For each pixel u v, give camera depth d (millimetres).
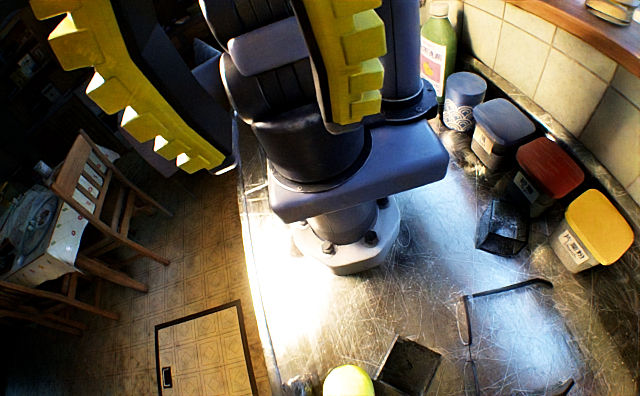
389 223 346
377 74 68
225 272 1307
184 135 73
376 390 271
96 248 1095
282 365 313
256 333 1089
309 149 197
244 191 507
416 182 239
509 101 372
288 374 304
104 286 1445
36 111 1800
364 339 311
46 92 1726
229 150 87
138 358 1109
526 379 227
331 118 84
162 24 1857
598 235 221
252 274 398
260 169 533
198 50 1428
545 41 272
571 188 262
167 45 61
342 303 345
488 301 295
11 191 1060
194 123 72
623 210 219
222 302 1212
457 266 333
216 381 986
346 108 79
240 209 480
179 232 1546
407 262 355
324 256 340
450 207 385
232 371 1003
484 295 272
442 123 486
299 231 373
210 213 1570
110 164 1181
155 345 1137
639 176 200
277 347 328
